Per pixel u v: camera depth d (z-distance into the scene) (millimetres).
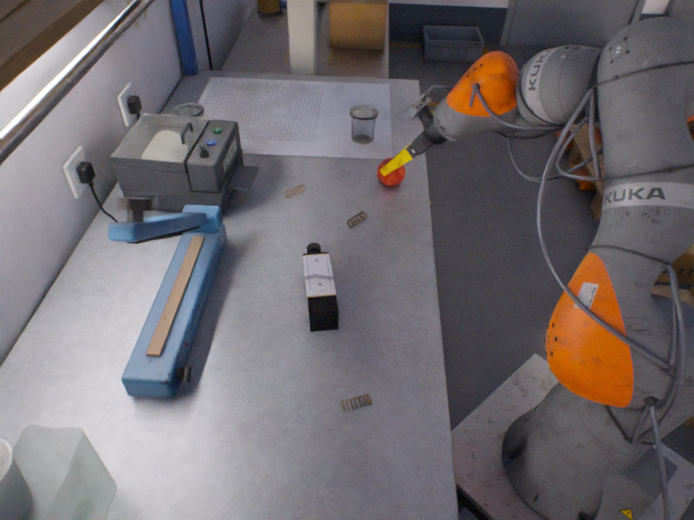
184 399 930
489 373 1952
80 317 1056
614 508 922
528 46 4151
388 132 1594
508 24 4036
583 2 3919
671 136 743
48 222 1110
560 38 4100
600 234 807
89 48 879
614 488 902
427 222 1296
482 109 1125
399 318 1074
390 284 1142
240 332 1039
